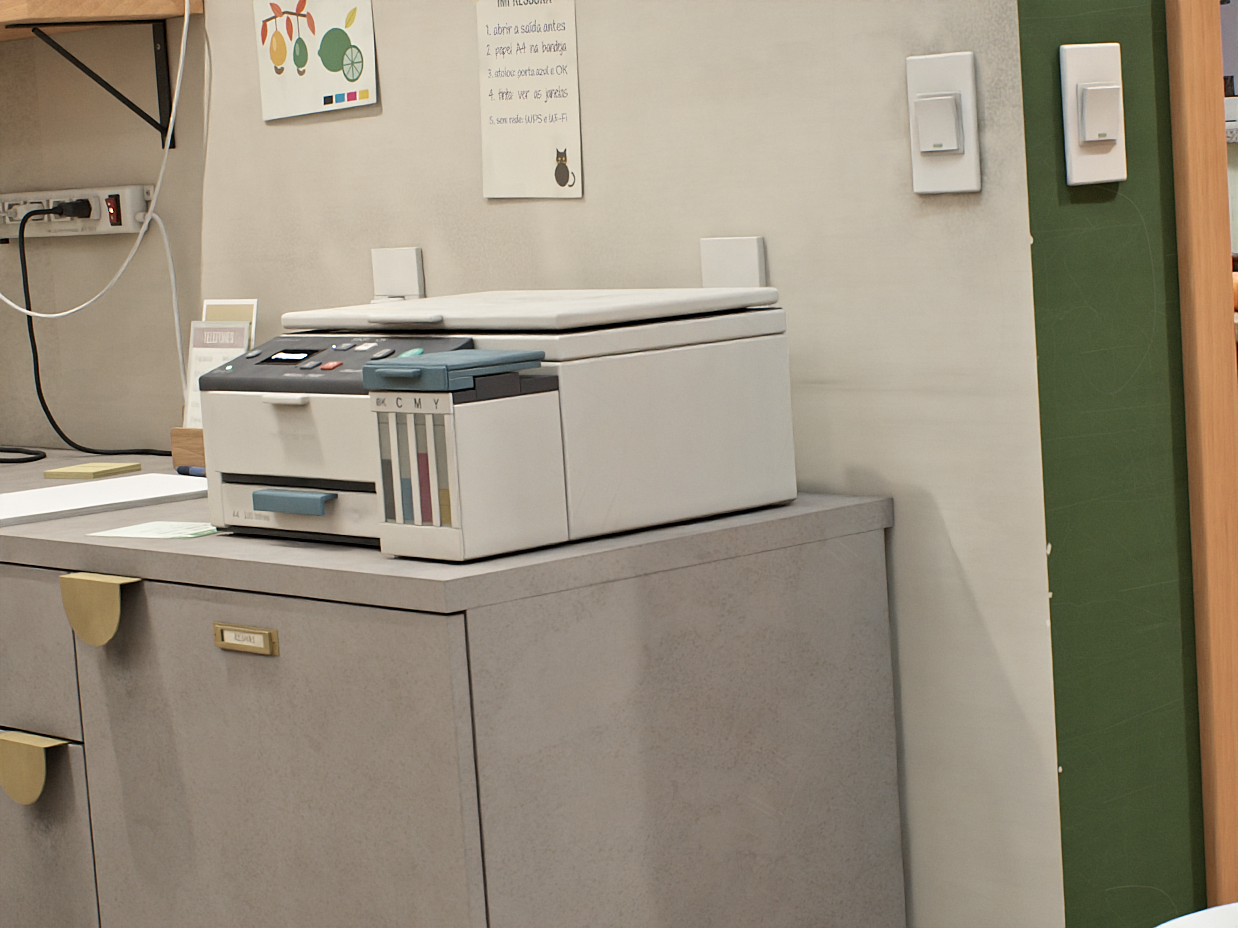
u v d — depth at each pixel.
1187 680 2.633
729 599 2.496
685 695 2.467
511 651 2.342
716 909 2.500
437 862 2.349
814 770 2.570
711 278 2.749
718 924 2.502
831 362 2.660
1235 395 2.639
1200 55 2.589
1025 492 2.510
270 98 3.239
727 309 2.554
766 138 2.686
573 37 2.862
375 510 2.481
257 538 2.634
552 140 2.903
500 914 2.345
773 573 2.529
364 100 3.108
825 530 2.568
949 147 2.510
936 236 2.549
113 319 3.534
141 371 3.502
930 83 2.523
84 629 2.655
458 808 2.320
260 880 2.540
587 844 2.402
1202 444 2.611
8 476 3.347
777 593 2.533
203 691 2.570
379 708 2.382
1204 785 2.651
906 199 2.569
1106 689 2.560
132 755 2.670
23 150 3.640
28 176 3.638
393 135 3.090
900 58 2.554
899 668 2.644
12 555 2.781
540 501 2.417
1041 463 2.493
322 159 3.187
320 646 2.432
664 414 2.503
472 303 2.658
